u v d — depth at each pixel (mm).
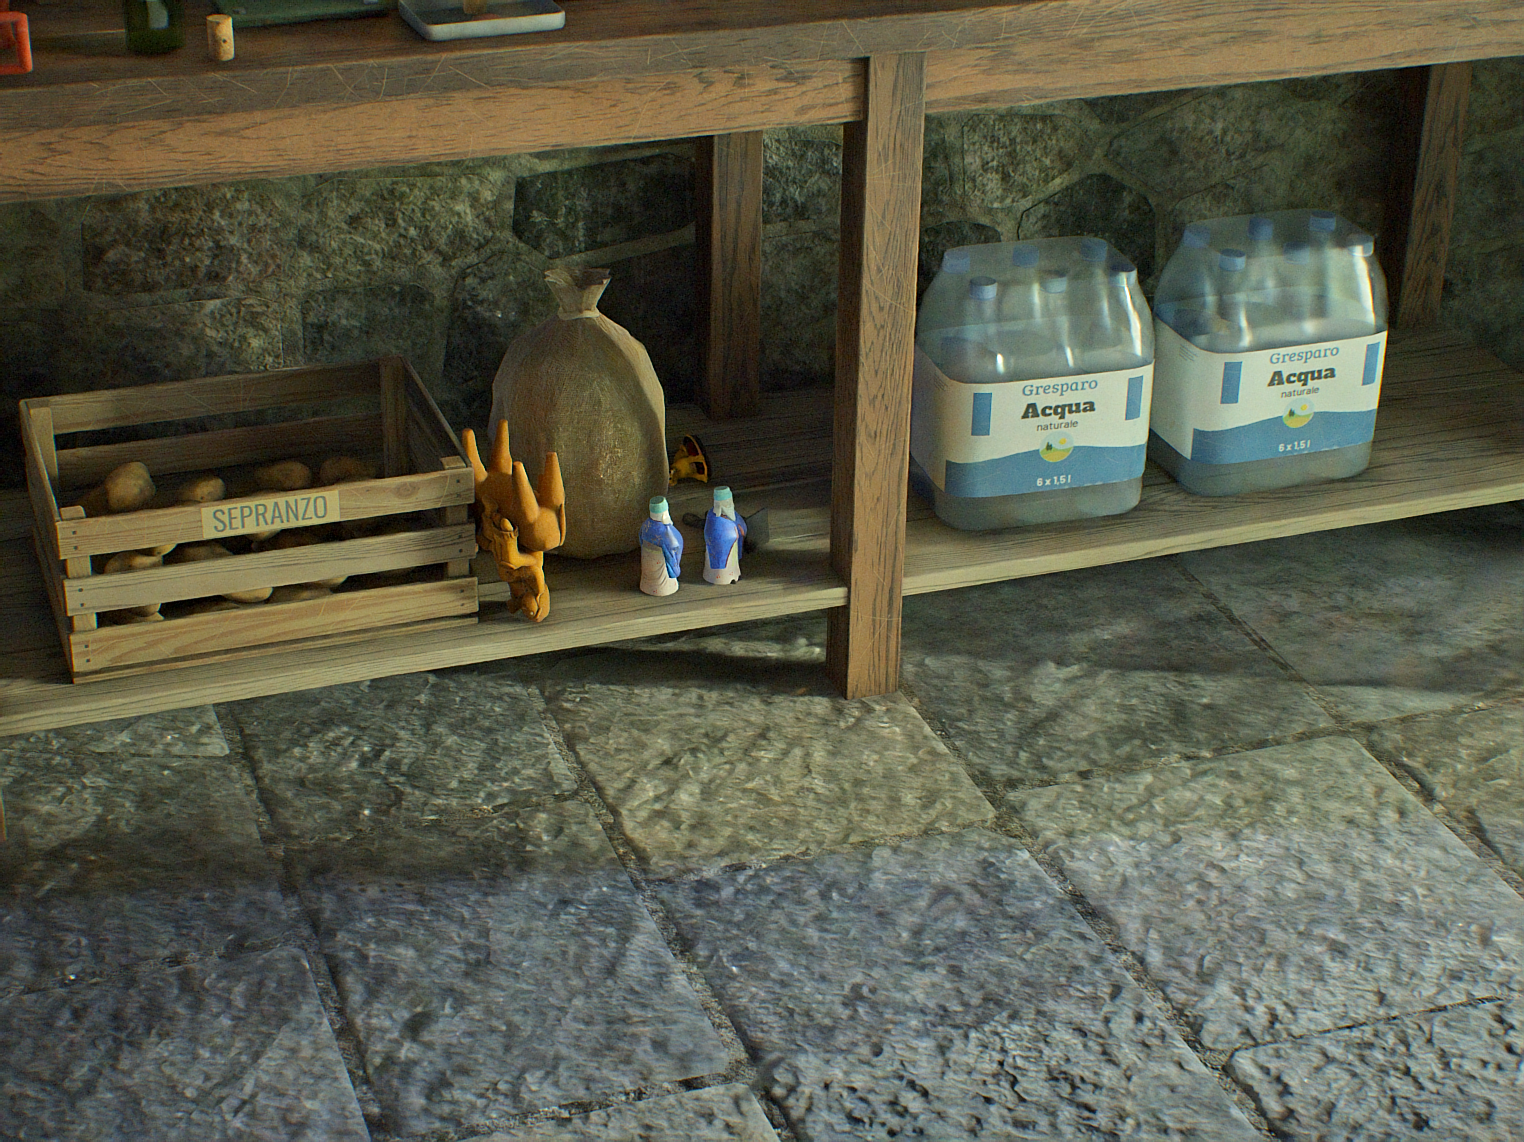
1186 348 3423
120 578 2971
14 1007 2739
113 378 3478
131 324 3454
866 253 3053
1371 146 3984
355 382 3328
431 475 3046
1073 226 3864
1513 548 3711
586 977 2802
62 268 3395
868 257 3056
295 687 3052
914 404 3428
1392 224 3962
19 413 3458
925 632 3471
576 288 3189
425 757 3179
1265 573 3633
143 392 3240
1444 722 3291
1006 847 3031
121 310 3443
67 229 3377
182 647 3033
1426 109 3843
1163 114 3838
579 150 3560
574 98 2864
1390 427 3688
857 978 2808
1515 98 4031
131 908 2897
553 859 2995
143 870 2961
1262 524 3421
